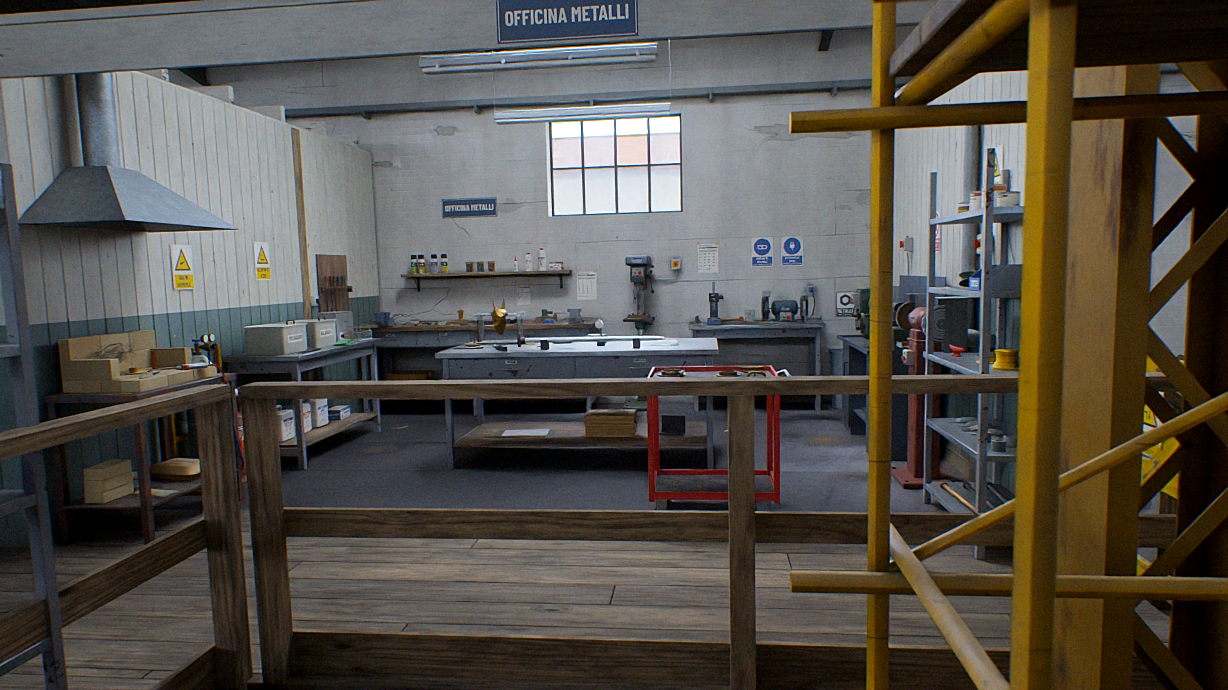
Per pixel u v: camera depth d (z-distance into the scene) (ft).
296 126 23.019
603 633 10.275
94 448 15.258
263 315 21.151
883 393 5.771
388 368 28.697
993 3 3.913
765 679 8.840
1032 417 3.000
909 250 21.426
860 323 20.893
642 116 22.031
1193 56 5.061
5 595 12.059
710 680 8.913
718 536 8.718
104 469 14.334
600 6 12.090
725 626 10.380
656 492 14.462
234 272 19.873
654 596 11.394
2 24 13.178
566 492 16.873
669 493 14.436
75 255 14.860
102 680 9.395
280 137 22.120
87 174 14.377
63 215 13.543
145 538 14.122
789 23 11.818
